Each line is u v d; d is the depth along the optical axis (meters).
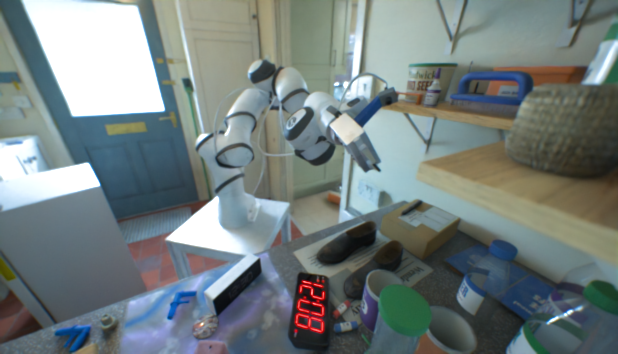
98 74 1.856
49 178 1.254
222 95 2.012
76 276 1.219
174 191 2.488
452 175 0.194
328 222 2.289
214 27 1.787
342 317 0.489
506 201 0.163
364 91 0.986
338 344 0.440
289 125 0.608
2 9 1.503
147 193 2.365
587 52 0.457
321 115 0.562
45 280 1.130
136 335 0.454
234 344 0.439
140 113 2.075
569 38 0.471
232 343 0.441
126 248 1.361
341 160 2.734
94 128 1.961
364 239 0.669
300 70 2.056
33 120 1.767
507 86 0.491
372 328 0.450
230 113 0.867
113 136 2.045
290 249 0.677
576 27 0.460
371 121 1.017
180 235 0.906
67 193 1.098
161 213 2.423
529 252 0.607
